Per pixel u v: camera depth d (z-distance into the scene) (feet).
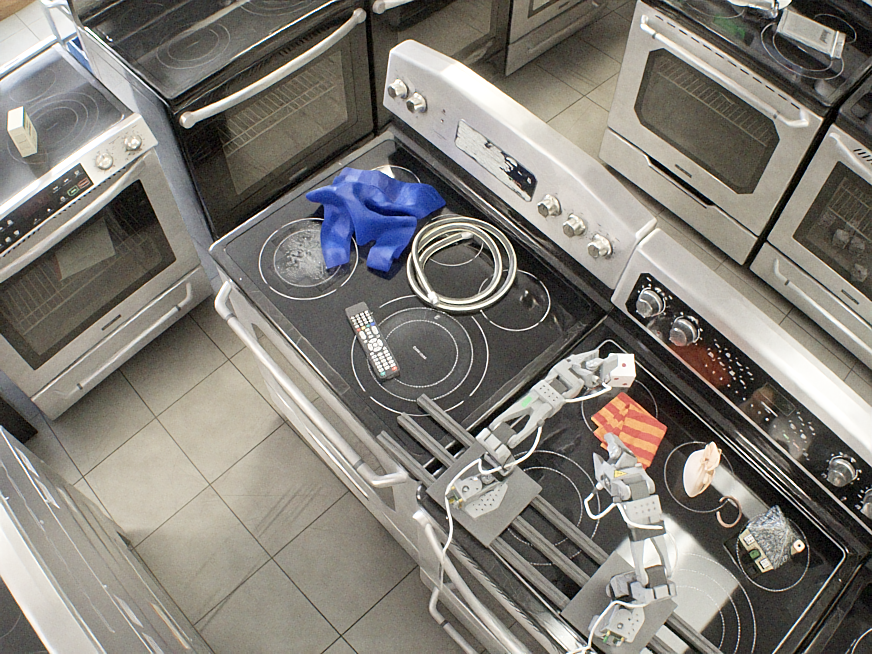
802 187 7.593
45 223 6.117
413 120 5.767
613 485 3.691
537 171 5.051
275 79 7.086
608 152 9.694
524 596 4.371
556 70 11.083
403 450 4.757
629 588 3.737
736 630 4.257
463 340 5.244
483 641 6.615
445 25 10.147
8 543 3.497
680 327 4.547
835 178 7.169
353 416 5.036
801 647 4.284
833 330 8.503
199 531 7.510
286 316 5.319
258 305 5.360
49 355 7.202
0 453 4.404
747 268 9.292
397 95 5.602
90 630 3.399
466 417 4.958
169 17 7.107
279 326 5.272
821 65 6.948
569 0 10.504
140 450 7.936
